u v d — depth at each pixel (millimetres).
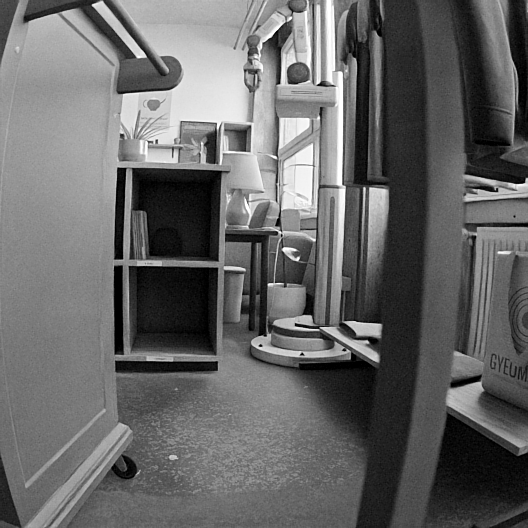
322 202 1859
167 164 1543
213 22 4945
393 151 175
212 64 5105
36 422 537
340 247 1867
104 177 764
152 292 1972
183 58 5024
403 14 160
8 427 458
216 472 920
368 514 185
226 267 2687
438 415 174
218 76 5137
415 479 174
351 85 1339
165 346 1758
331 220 1854
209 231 2000
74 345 674
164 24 4921
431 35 156
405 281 171
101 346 788
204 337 1957
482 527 610
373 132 1187
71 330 663
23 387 510
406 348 169
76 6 414
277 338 1928
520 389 806
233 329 2507
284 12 1856
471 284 1686
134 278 1826
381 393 183
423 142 158
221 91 5164
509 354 823
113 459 763
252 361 1859
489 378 913
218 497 814
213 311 1778
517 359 796
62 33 525
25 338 521
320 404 1373
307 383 1585
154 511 740
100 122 723
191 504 780
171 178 1820
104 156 758
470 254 1566
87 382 723
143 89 766
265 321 2200
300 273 3083
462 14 675
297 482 888
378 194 2073
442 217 163
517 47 739
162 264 1585
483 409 836
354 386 1555
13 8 384
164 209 1949
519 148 737
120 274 1791
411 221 167
